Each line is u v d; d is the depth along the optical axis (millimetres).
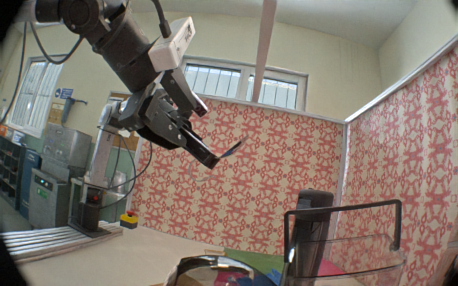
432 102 477
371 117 901
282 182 1117
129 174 2164
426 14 1291
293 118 1183
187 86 350
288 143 1157
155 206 1107
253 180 1117
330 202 410
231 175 1130
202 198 1102
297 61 2377
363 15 1952
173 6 2458
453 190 347
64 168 1830
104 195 681
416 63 1579
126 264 554
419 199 492
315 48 2412
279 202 1097
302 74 2384
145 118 240
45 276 283
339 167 1133
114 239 730
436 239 365
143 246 768
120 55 222
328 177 1121
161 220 1093
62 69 2465
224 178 1125
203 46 2433
